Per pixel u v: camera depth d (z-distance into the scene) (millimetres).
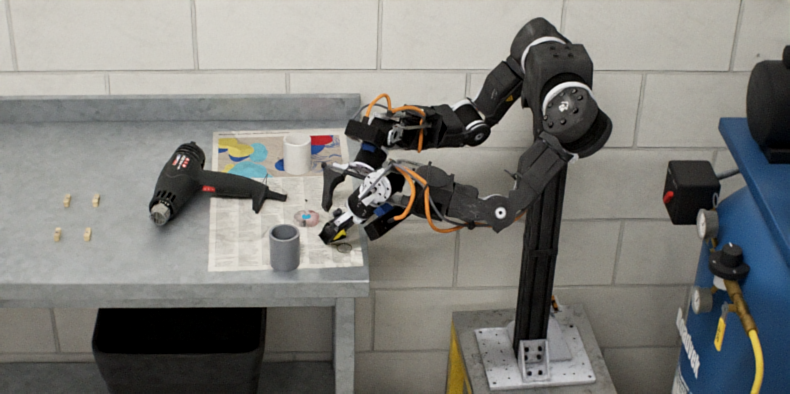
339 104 2837
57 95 2797
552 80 2393
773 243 2337
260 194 2551
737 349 2425
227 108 2825
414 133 2560
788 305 2314
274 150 2742
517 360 2811
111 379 2690
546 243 2639
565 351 2812
